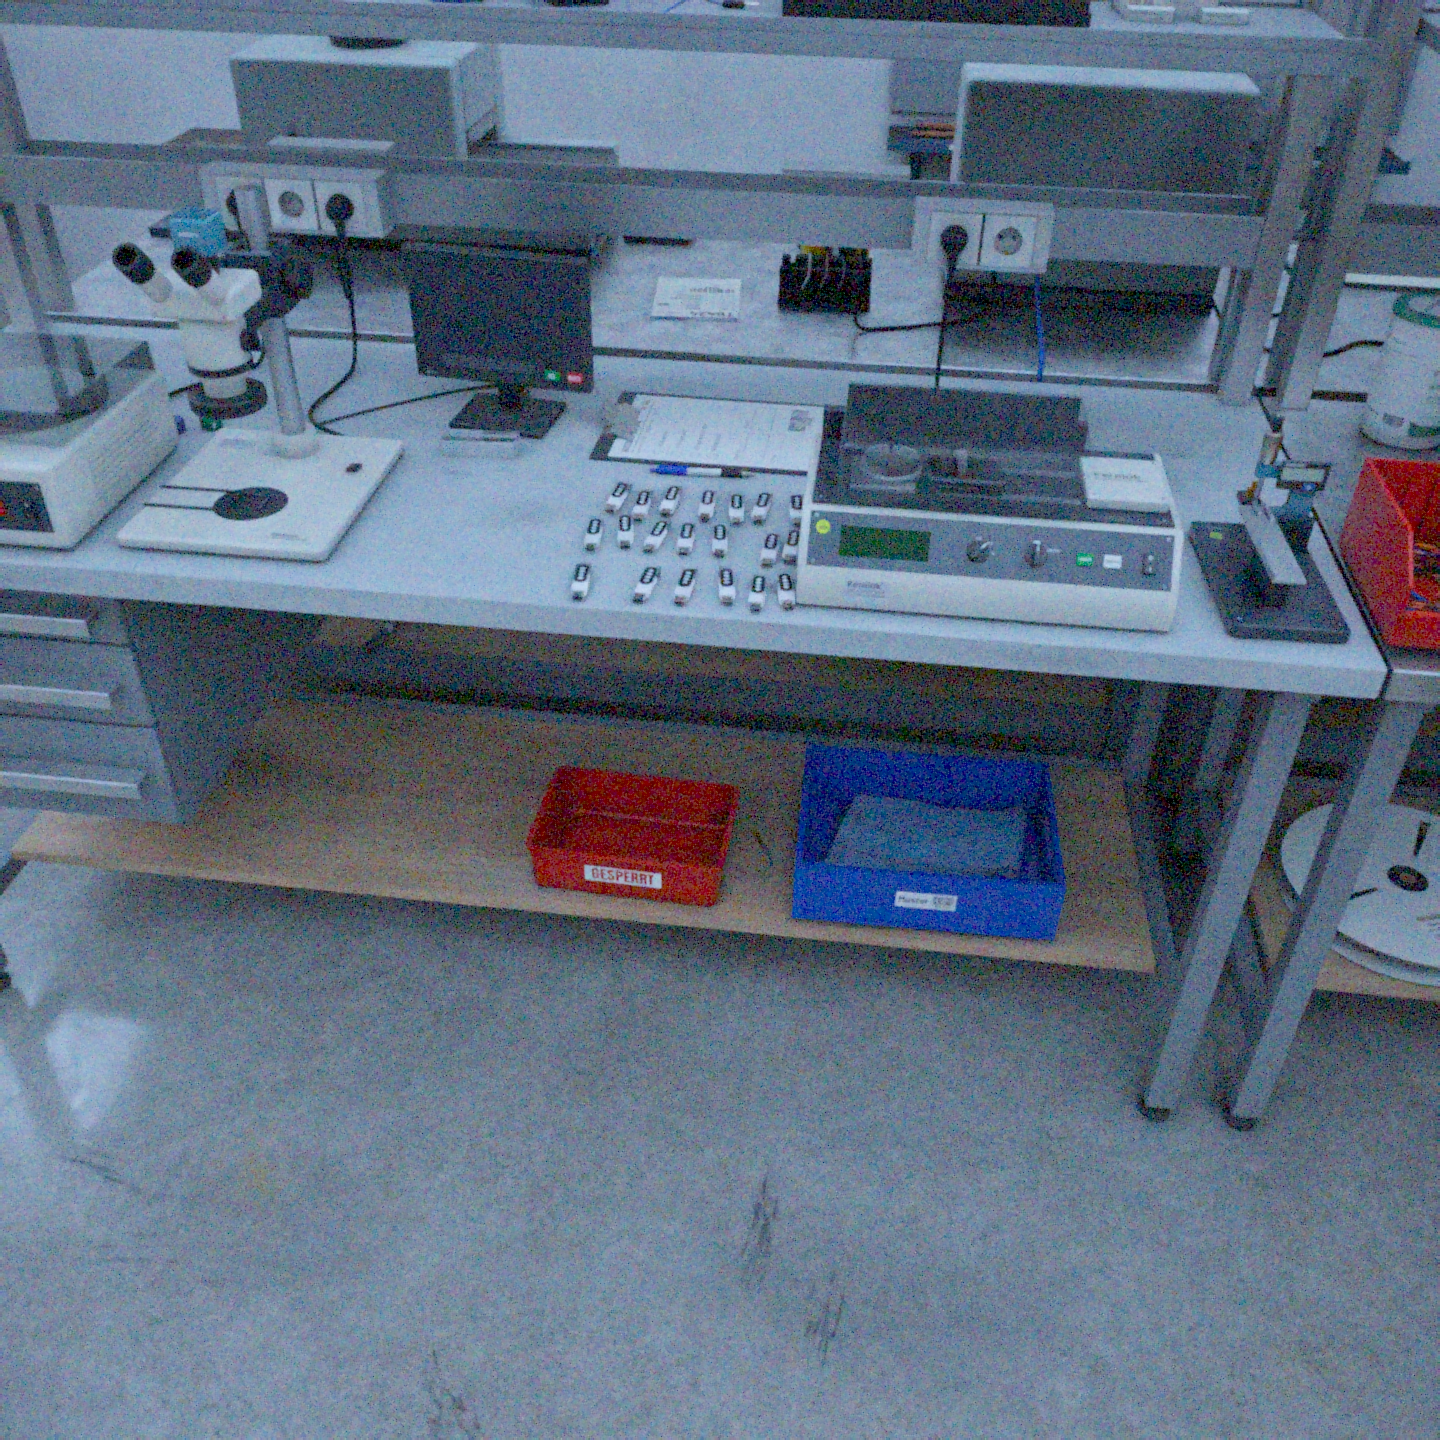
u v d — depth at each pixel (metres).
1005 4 1.547
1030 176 2.233
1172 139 2.174
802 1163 1.983
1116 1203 1.937
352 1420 1.676
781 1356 1.749
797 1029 2.185
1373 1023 2.212
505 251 1.808
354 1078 2.094
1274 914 2.128
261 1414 1.681
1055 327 2.278
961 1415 1.692
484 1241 1.875
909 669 2.660
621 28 1.591
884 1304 1.809
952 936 2.079
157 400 1.782
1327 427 1.970
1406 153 3.525
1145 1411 1.699
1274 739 1.619
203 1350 1.745
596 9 1.671
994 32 1.545
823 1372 1.733
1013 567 1.500
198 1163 1.968
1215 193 2.214
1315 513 1.764
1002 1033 2.184
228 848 2.216
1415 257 1.883
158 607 1.783
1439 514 1.628
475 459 1.846
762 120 3.672
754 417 1.962
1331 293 1.914
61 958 2.286
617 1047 2.150
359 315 2.277
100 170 2.039
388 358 2.129
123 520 1.694
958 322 2.280
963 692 2.600
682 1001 2.229
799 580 1.531
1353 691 1.488
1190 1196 1.948
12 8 1.662
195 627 1.888
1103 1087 2.101
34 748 1.848
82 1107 2.044
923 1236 1.890
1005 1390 1.718
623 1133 2.020
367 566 1.612
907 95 3.576
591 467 1.832
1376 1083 2.114
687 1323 1.783
